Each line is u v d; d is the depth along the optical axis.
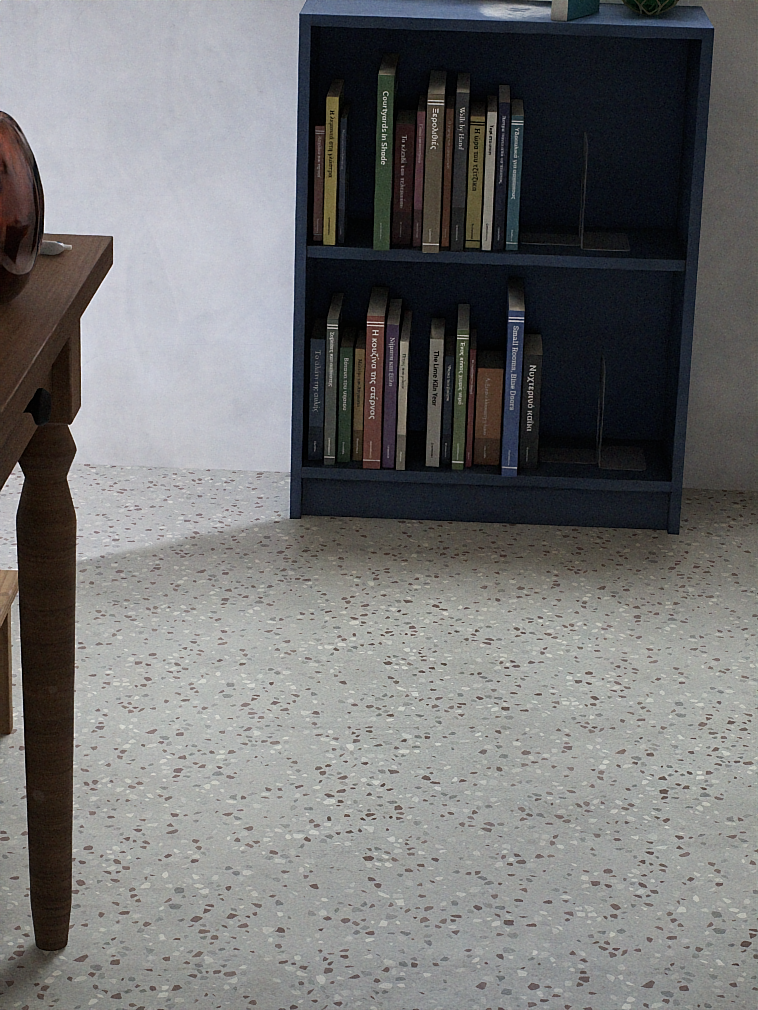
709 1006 2.670
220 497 4.199
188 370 4.287
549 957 2.760
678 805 3.132
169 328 4.266
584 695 3.452
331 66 4.098
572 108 4.104
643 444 4.247
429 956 2.754
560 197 4.150
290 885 2.901
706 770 3.232
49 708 2.643
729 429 4.282
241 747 3.258
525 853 2.996
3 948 2.744
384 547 3.991
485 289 4.203
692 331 3.983
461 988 2.691
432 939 2.791
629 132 4.112
